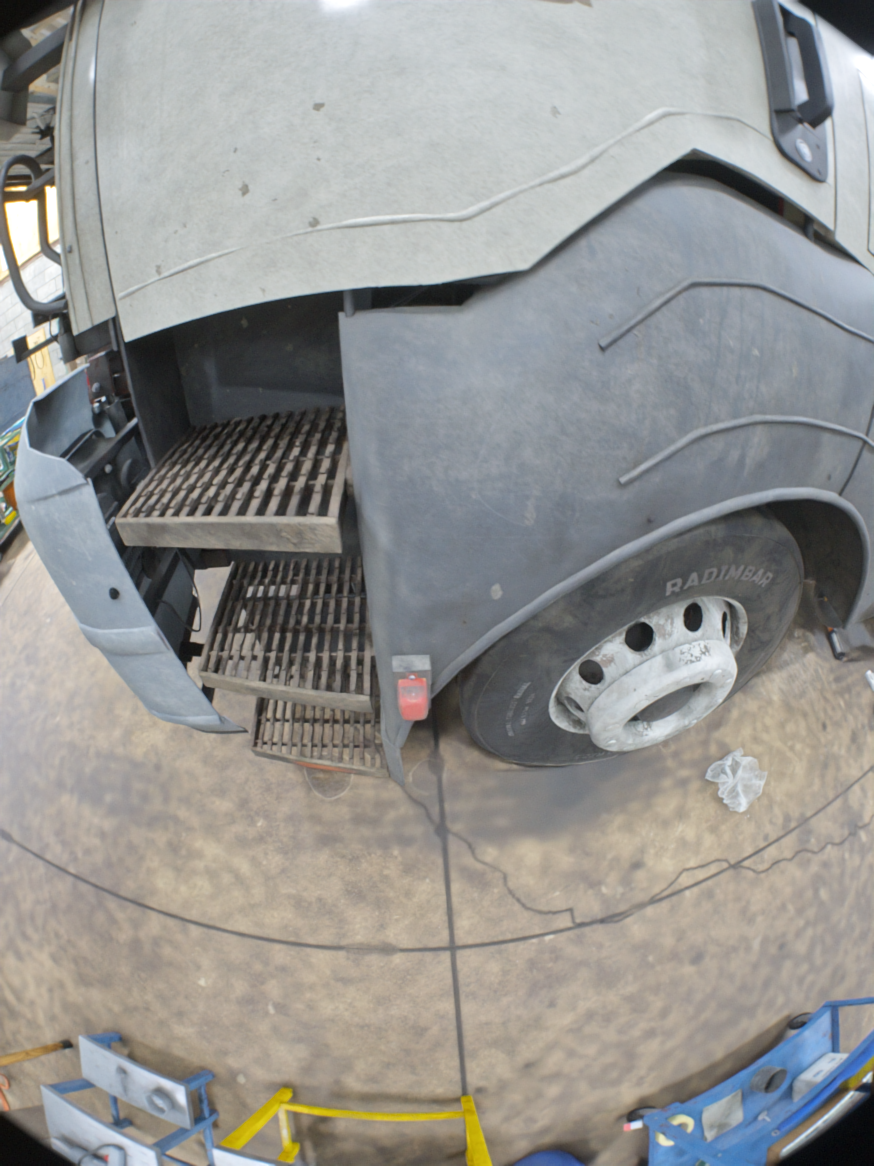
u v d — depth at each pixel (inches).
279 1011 24.28
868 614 40.02
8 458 96.45
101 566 20.22
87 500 17.47
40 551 18.89
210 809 44.47
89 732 49.68
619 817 43.85
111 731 50.70
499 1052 20.77
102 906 28.92
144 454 42.74
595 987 26.25
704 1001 19.66
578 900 36.09
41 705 51.24
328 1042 21.68
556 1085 15.35
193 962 27.07
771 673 57.22
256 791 47.40
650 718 35.51
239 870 38.66
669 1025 18.60
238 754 51.21
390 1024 24.51
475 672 33.02
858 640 59.07
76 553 19.13
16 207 51.32
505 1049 21.05
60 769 43.22
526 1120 11.27
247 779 48.55
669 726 37.35
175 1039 16.60
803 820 35.20
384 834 44.24
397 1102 14.87
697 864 36.17
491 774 50.23
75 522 17.88
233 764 49.98
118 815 40.56
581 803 46.11
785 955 19.53
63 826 36.13
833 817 33.06
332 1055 20.16
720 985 20.68
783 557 25.48
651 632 36.58
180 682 28.76
